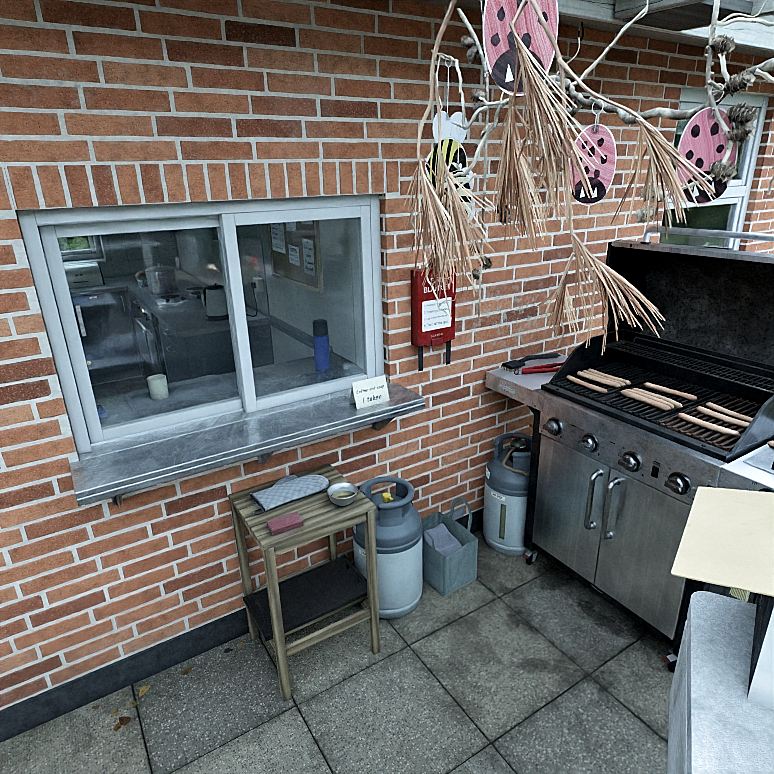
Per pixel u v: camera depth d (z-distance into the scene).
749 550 0.937
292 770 1.815
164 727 1.967
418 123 2.095
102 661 2.051
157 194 1.691
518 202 0.726
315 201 2.013
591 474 2.249
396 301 2.281
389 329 2.300
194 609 2.195
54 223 1.646
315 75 1.840
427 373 2.481
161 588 2.094
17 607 1.830
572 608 2.454
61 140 1.528
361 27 1.873
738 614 1.072
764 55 2.952
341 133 1.943
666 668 2.150
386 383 2.199
